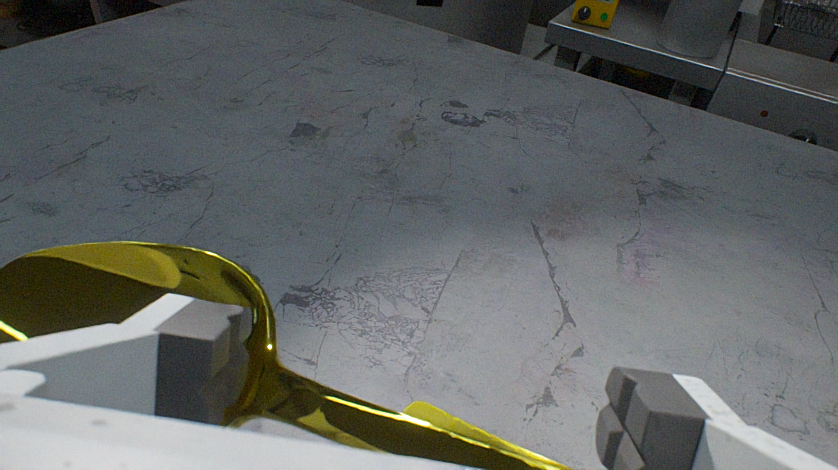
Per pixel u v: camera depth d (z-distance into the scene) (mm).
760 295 485
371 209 523
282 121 638
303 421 82
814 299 489
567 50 1024
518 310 439
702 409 80
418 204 538
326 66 773
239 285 111
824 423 385
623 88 825
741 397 395
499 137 663
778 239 556
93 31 783
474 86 773
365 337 401
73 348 68
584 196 581
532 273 476
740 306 471
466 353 400
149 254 114
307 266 453
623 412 88
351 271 454
